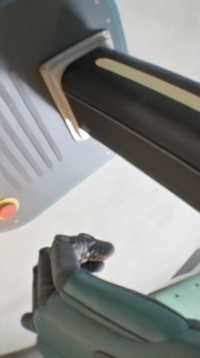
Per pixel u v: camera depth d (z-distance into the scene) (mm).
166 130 273
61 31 349
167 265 2625
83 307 127
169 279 3175
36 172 479
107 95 321
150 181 1321
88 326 125
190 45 914
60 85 381
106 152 570
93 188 1059
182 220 2029
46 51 355
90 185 1036
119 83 316
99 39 384
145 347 111
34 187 499
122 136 346
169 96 285
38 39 336
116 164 1062
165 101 282
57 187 539
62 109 425
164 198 1553
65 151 495
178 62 931
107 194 1147
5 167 431
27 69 355
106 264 1599
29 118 406
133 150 351
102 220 1250
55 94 400
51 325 134
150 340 112
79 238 184
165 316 117
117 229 1404
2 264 980
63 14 334
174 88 290
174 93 286
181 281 3824
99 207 1168
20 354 1703
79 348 125
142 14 706
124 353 114
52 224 1030
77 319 129
